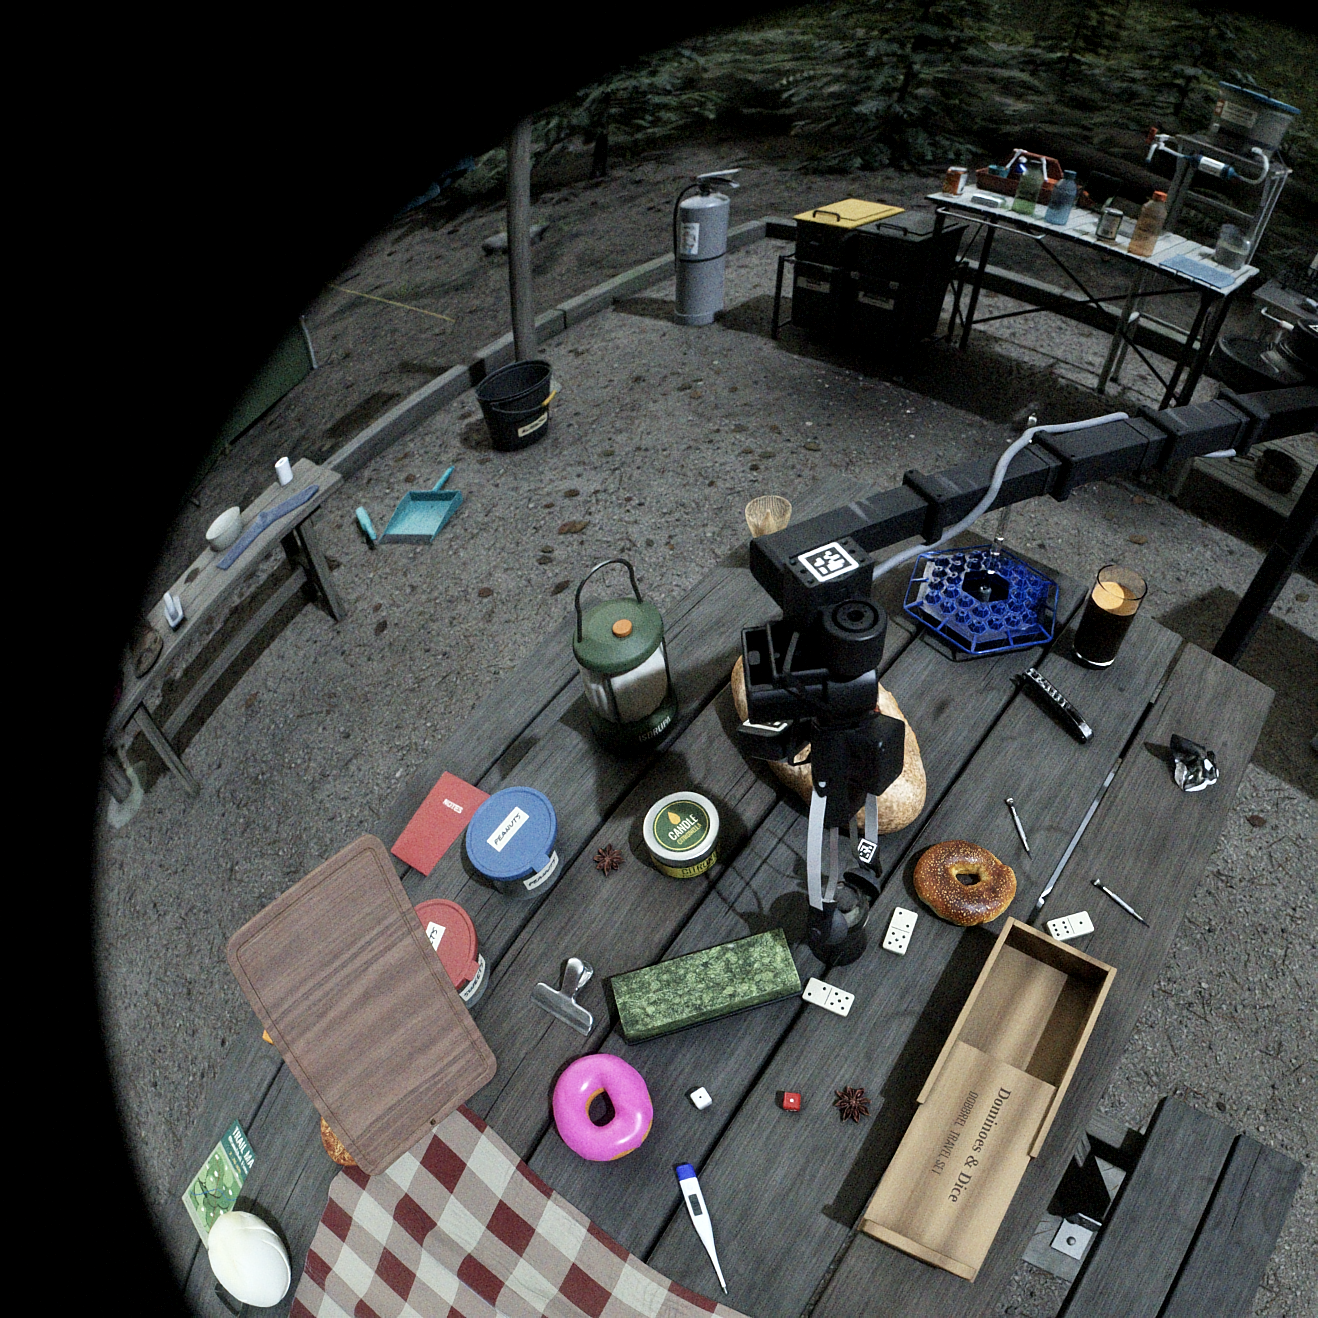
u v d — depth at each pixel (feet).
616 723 2.819
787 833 2.976
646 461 7.226
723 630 3.327
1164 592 7.640
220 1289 1.615
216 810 4.614
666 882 2.795
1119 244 6.366
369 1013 1.936
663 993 2.510
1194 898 6.169
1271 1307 4.911
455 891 2.587
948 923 2.952
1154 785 3.406
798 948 2.797
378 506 6.394
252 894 4.469
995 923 2.989
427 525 6.359
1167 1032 5.653
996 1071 2.595
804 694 1.845
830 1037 2.688
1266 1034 5.797
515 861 2.472
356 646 5.613
